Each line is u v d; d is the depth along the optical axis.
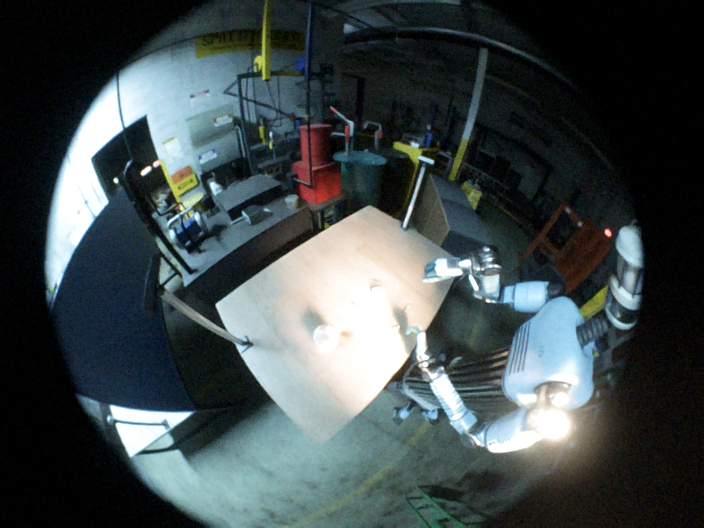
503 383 0.273
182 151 1.479
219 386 1.004
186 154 1.572
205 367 1.083
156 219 1.983
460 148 2.444
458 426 0.295
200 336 1.269
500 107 2.779
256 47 0.893
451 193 1.644
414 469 0.598
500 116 3.084
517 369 0.242
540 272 1.146
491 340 1.353
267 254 1.055
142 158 2.916
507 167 4.013
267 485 0.429
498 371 0.347
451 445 0.700
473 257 0.376
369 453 0.764
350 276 0.881
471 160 5.151
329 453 0.762
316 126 0.900
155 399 0.235
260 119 2.142
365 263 0.940
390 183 2.018
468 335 1.424
